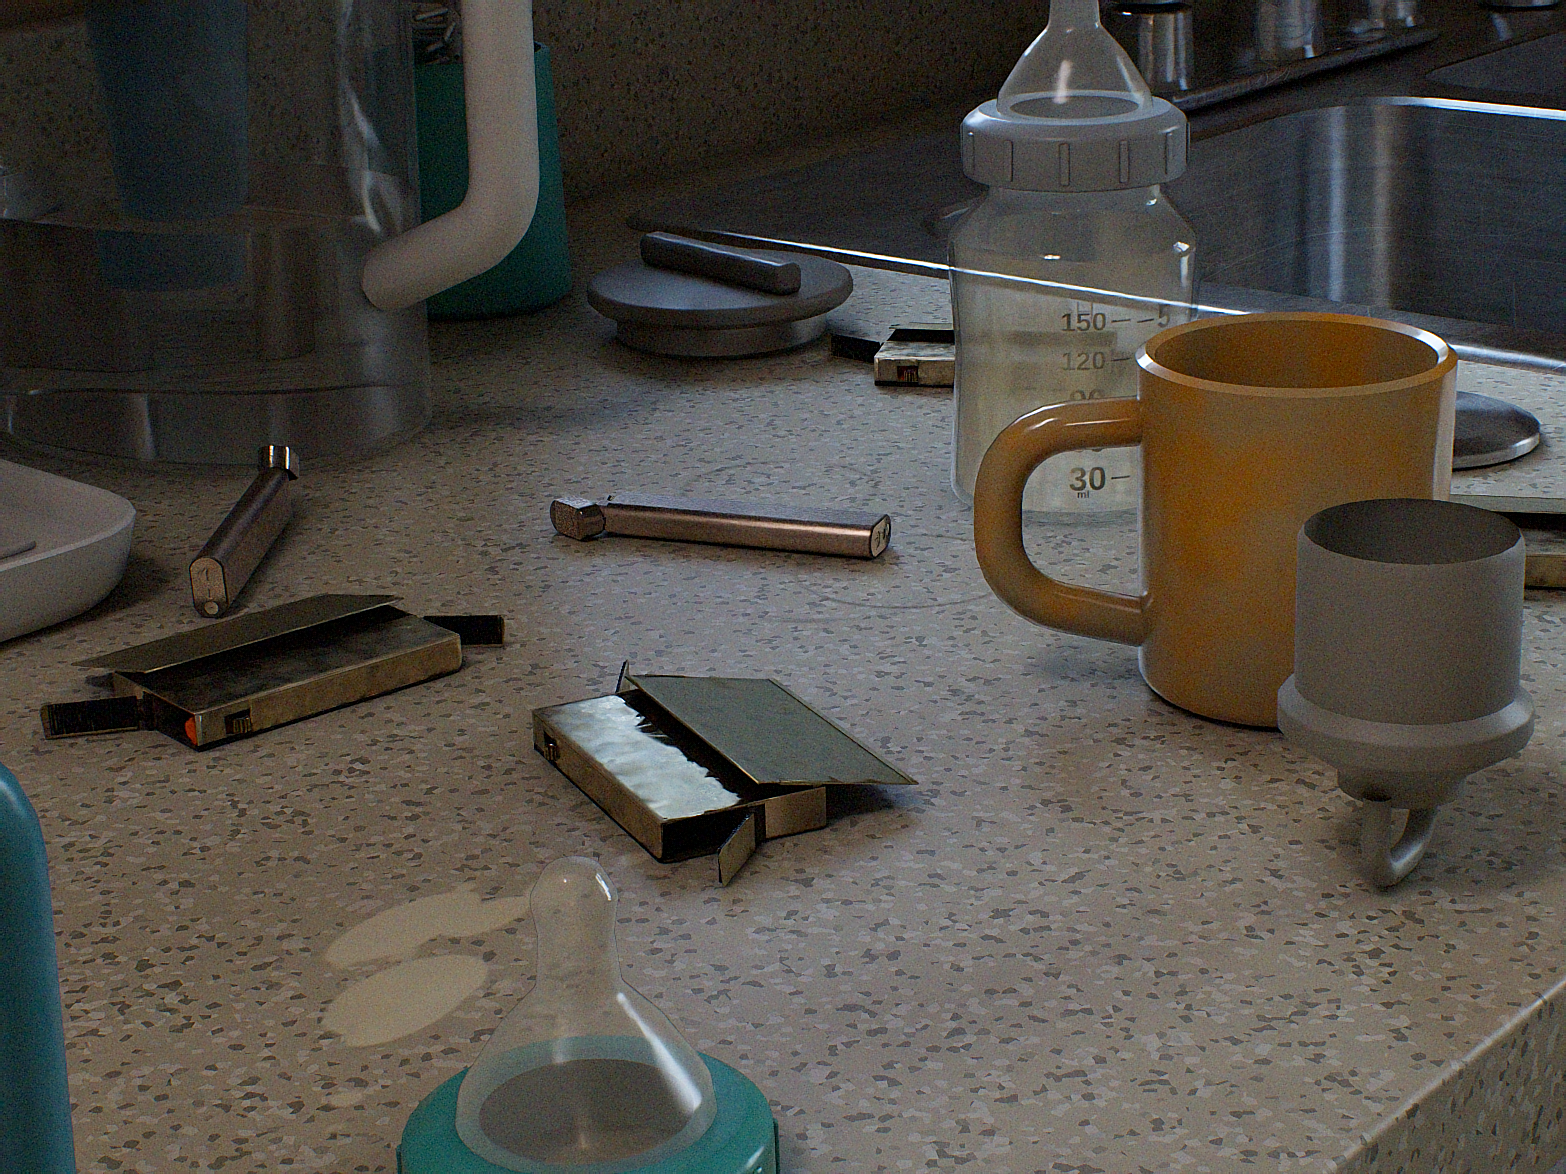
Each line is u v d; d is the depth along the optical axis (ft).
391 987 1.781
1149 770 2.060
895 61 4.377
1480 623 1.770
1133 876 1.899
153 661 2.220
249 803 2.055
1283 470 2.043
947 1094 1.642
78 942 1.857
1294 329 2.222
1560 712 2.136
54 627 2.407
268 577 2.508
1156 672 2.162
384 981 1.789
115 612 2.437
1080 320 2.502
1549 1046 1.746
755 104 4.158
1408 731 1.782
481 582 2.478
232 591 2.425
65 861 1.974
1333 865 1.906
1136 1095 1.635
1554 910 1.834
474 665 2.295
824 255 3.540
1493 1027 1.695
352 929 1.858
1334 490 2.045
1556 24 4.946
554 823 2.007
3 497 2.592
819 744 2.057
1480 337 3.083
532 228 3.309
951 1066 1.672
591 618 2.387
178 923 1.879
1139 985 1.758
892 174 3.960
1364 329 2.200
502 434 2.889
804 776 1.980
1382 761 1.785
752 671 2.264
